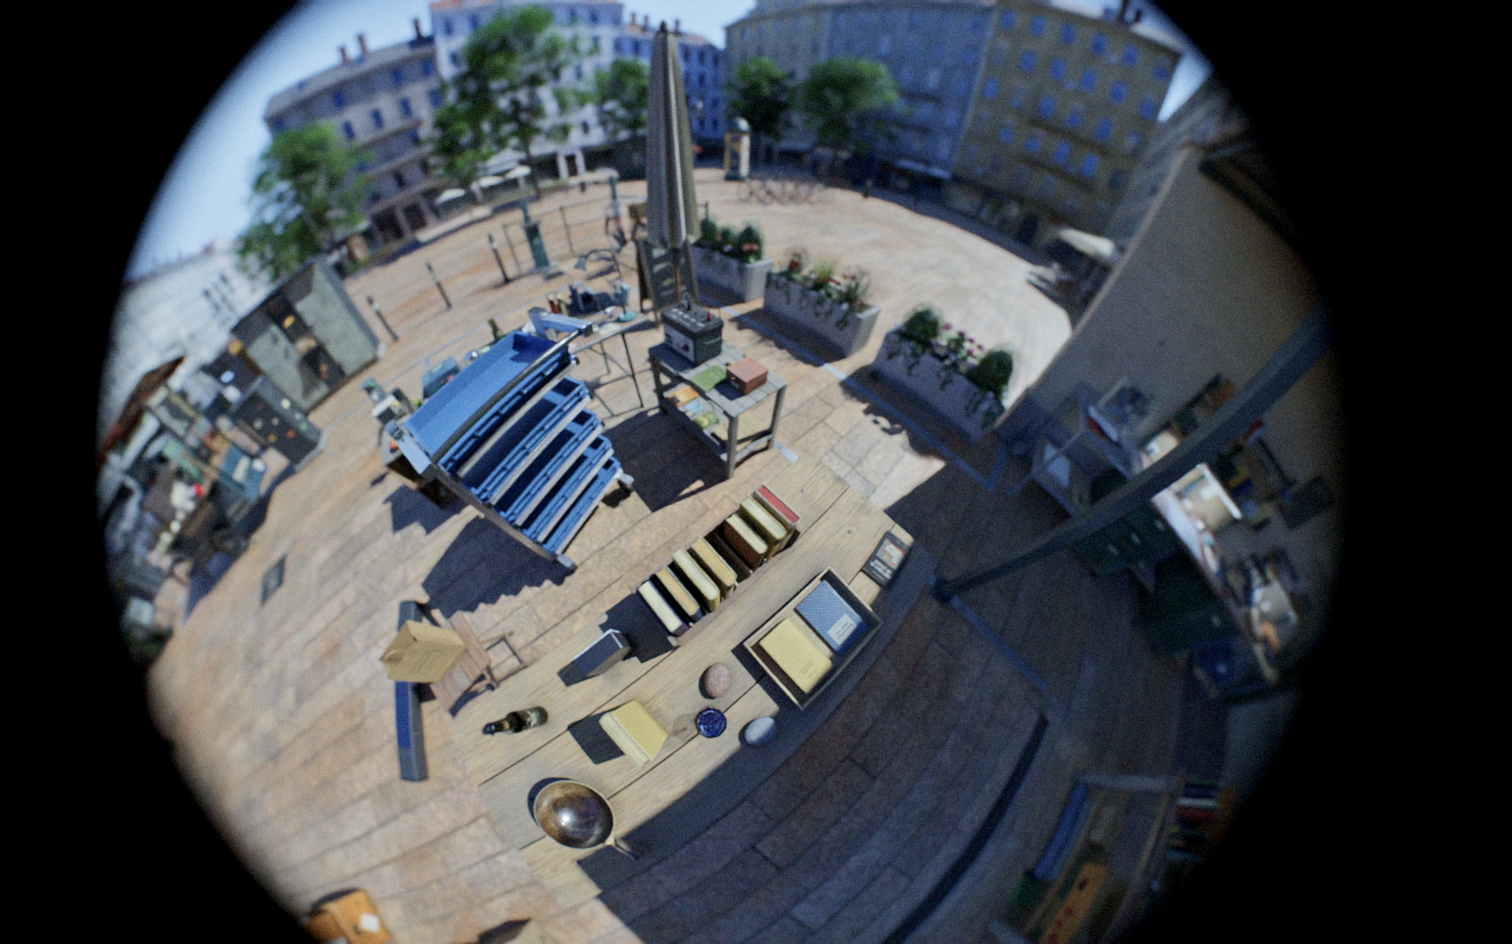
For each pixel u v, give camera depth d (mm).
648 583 659
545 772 506
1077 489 1510
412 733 810
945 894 464
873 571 863
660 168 1322
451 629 925
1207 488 691
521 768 499
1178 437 853
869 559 886
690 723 627
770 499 770
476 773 459
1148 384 980
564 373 1002
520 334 1054
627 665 708
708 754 580
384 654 610
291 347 1740
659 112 1057
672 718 633
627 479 1723
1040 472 1627
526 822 406
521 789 463
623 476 1726
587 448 1480
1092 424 1201
